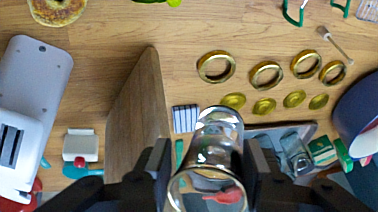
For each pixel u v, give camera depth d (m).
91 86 0.494
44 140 0.326
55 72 0.388
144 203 0.077
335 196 0.083
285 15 0.411
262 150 0.132
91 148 0.566
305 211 0.089
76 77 0.471
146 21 0.416
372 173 2.860
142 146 0.346
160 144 0.131
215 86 0.552
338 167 3.463
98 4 0.378
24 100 0.329
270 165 0.117
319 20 0.465
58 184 0.744
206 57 0.482
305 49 0.516
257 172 0.105
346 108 0.623
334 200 0.081
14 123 0.262
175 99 0.560
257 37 0.476
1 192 0.290
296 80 0.581
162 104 0.349
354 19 0.473
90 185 0.093
